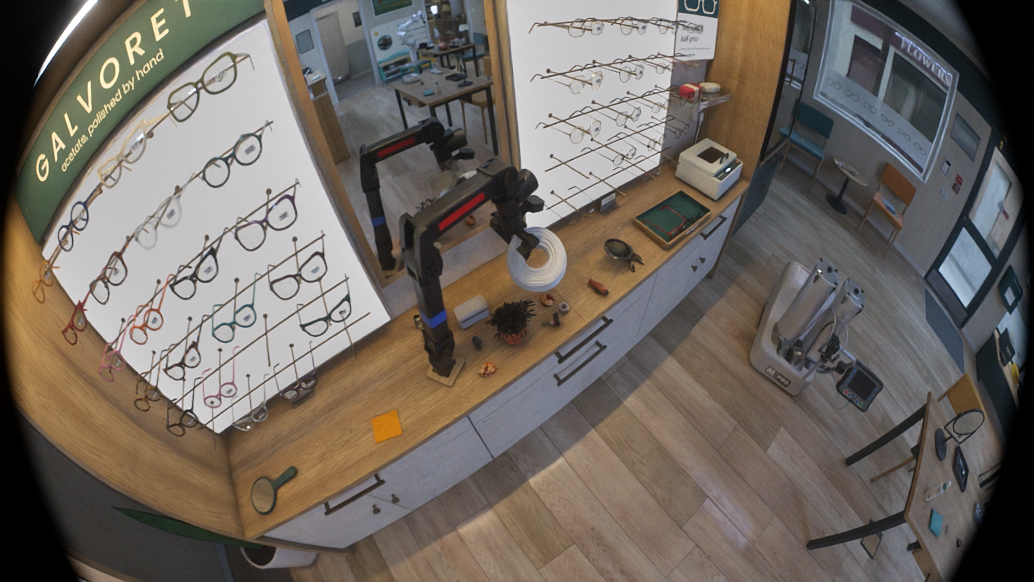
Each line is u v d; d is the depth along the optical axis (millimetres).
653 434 1436
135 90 217
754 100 1164
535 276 897
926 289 1508
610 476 1339
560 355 1024
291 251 668
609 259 1152
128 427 328
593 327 1128
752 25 937
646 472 1323
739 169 1362
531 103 849
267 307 692
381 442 803
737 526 1050
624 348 1548
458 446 1045
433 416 848
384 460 770
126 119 242
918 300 1477
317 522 807
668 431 1431
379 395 895
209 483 565
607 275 1106
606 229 1252
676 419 1463
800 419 1290
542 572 1090
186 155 379
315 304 791
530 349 958
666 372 1634
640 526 1166
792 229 2241
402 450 788
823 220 2297
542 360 951
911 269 1724
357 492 836
